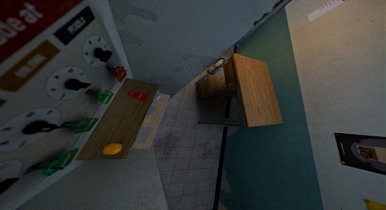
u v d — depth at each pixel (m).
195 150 1.585
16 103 0.174
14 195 0.243
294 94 1.130
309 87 1.040
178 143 1.513
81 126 0.313
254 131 1.366
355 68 0.831
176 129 1.557
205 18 0.298
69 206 0.305
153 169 0.587
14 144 0.198
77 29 0.219
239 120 1.658
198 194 1.434
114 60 0.411
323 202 0.724
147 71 0.670
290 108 1.113
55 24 0.179
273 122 1.012
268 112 1.024
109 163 0.602
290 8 1.632
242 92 0.950
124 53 0.501
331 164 0.755
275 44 1.616
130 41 0.422
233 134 1.652
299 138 0.959
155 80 0.811
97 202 0.329
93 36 0.266
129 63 0.594
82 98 0.326
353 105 0.771
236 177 1.338
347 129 0.754
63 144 0.332
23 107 0.186
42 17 0.160
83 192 0.364
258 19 0.285
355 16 0.948
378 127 0.657
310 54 1.145
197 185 1.460
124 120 0.594
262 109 0.999
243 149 1.403
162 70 0.634
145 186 0.432
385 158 0.604
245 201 1.144
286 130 1.068
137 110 0.635
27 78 0.174
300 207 0.802
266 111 1.016
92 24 0.249
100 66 0.344
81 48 0.248
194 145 1.600
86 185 0.400
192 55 0.467
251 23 0.298
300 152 0.918
